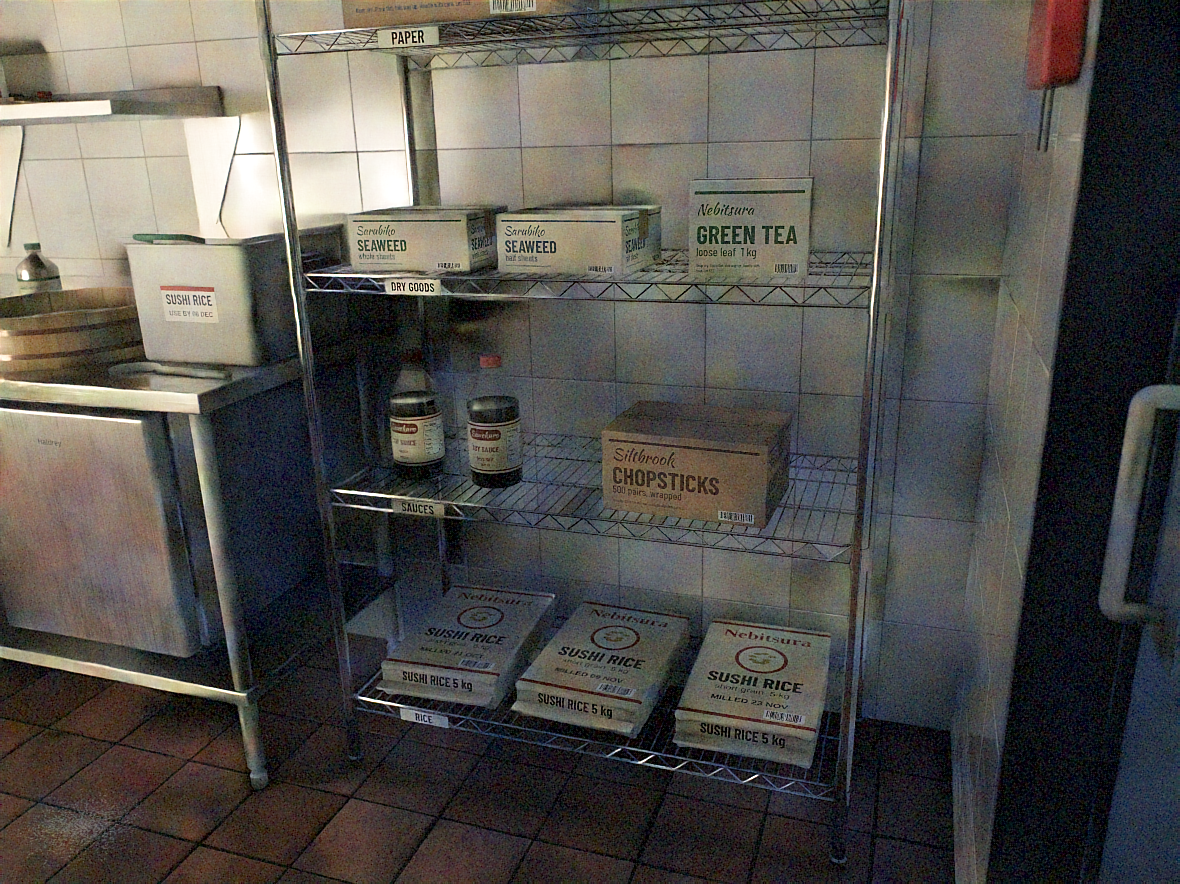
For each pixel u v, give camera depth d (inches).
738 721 68.28
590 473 86.08
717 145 73.54
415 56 79.37
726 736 68.45
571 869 67.88
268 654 79.44
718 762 79.07
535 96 77.06
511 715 86.47
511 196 80.39
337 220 86.64
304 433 88.13
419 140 81.58
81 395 68.30
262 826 73.10
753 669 74.88
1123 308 37.35
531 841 70.82
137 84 89.21
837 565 80.94
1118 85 35.14
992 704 52.20
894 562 79.20
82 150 93.66
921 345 73.11
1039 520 40.92
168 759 81.40
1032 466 44.06
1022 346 52.21
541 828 72.13
